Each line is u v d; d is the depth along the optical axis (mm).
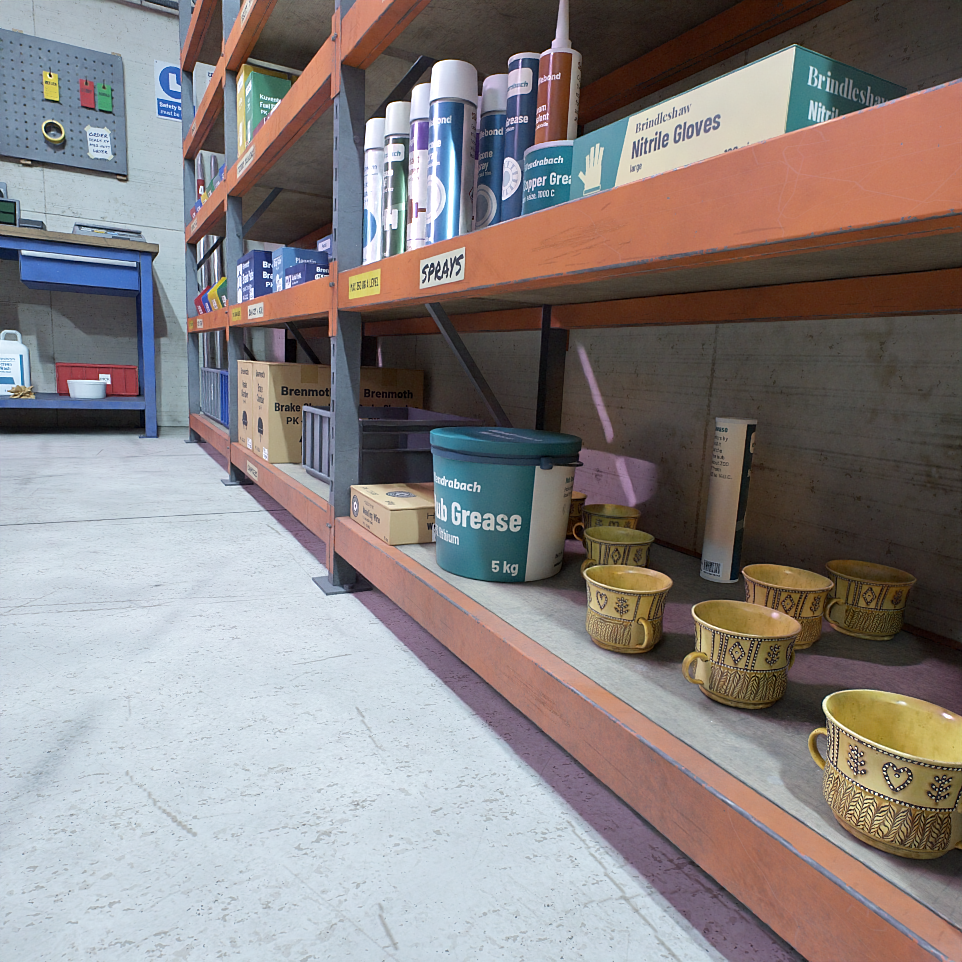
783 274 877
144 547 1532
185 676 935
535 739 819
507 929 542
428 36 1154
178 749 764
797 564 1003
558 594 913
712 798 498
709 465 1140
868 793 437
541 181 709
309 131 1667
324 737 801
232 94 2134
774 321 1017
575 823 671
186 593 1254
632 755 572
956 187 344
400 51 1243
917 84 837
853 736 439
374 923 541
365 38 1069
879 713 497
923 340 840
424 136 994
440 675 974
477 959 514
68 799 672
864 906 400
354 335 1255
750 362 1062
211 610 1178
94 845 612
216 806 671
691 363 1167
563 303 1394
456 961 511
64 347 3678
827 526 959
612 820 679
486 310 1663
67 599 1197
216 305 2675
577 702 637
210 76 3784
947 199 348
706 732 578
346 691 914
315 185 2184
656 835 660
